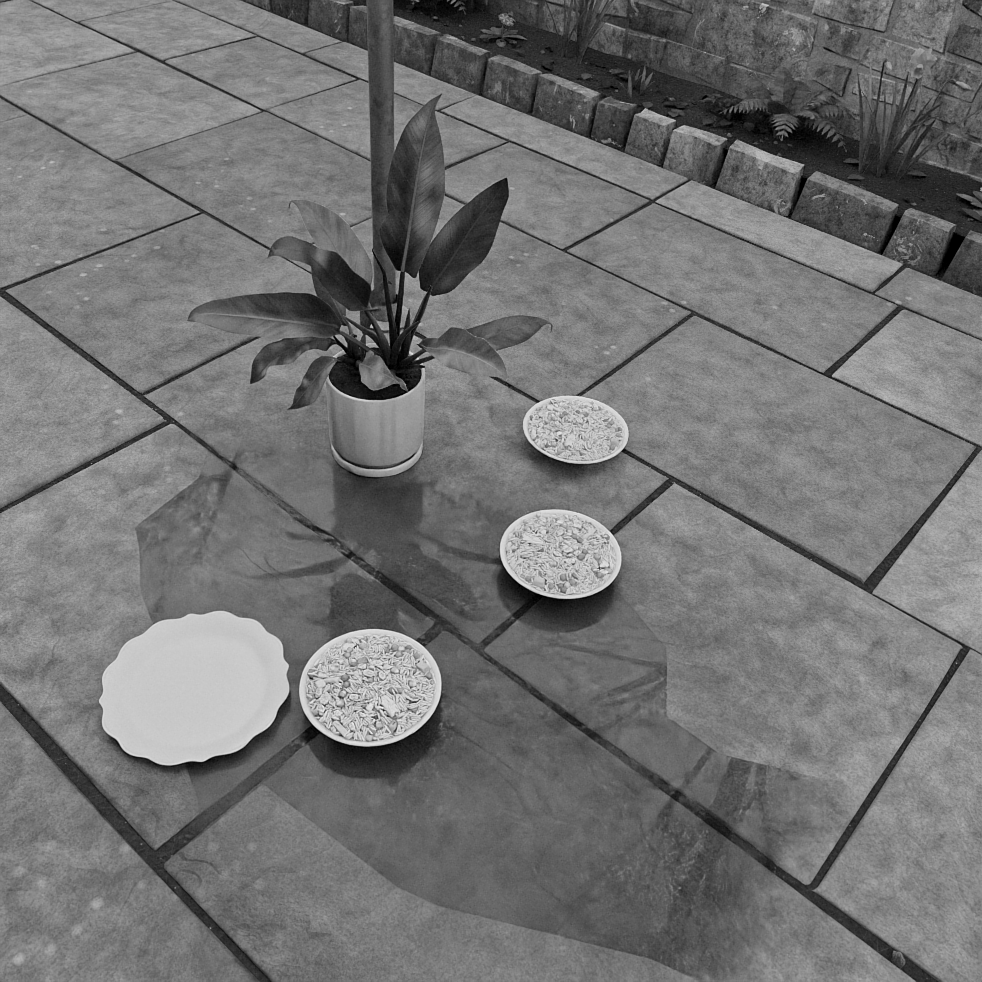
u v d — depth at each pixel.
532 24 3.466
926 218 2.482
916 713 1.492
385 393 1.705
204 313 1.597
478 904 1.232
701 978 1.183
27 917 1.184
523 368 2.087
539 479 1.831
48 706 1.403
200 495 1.743
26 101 2.937
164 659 1.470
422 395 1.752
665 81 3.166
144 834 1.273
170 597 1.567
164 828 1.280
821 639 1.586
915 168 2.782
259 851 1.264
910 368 2.180
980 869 1.309
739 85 3.069
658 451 1.914
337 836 1.287
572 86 2.999
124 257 2.317
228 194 2.581
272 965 1.160
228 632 1.509
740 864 1.294
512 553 1.623
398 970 1.166
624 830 1.319
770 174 2.680
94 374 1.977
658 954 1.201
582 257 2.460
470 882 1.253
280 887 1.231
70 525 1.668
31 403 1.897
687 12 3.071
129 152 2.727
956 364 2.203
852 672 1.541
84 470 1.771
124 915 1.193
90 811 1.290
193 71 3.194
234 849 1.264
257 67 3.257
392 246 1.629
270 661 1.471
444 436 1.906
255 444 1.854
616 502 1.798
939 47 2.641
